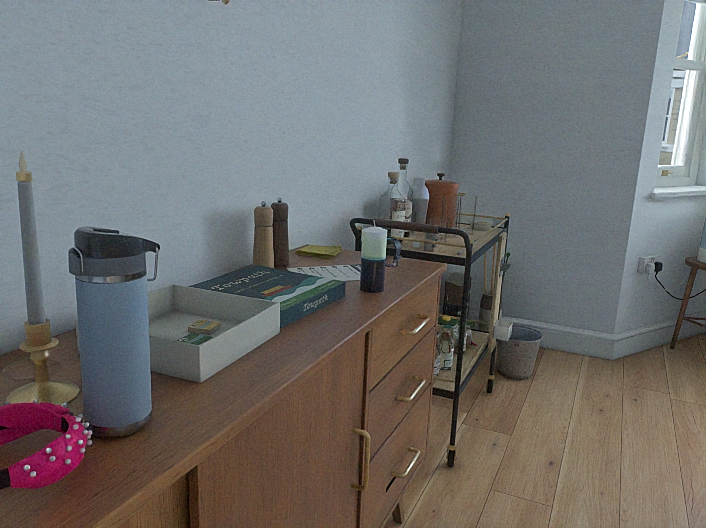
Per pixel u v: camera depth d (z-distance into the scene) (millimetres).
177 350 896
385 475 1470
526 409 2569
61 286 1064
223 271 1504
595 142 2991
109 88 1102
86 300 686
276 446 941
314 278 1353
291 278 1346
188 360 891
